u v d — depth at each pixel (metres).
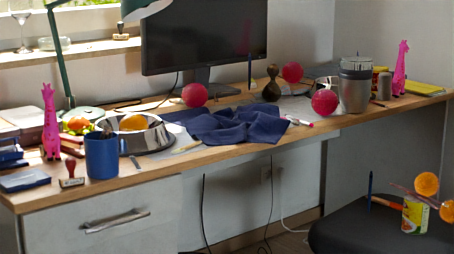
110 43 2.224
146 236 1.593
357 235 1.807
